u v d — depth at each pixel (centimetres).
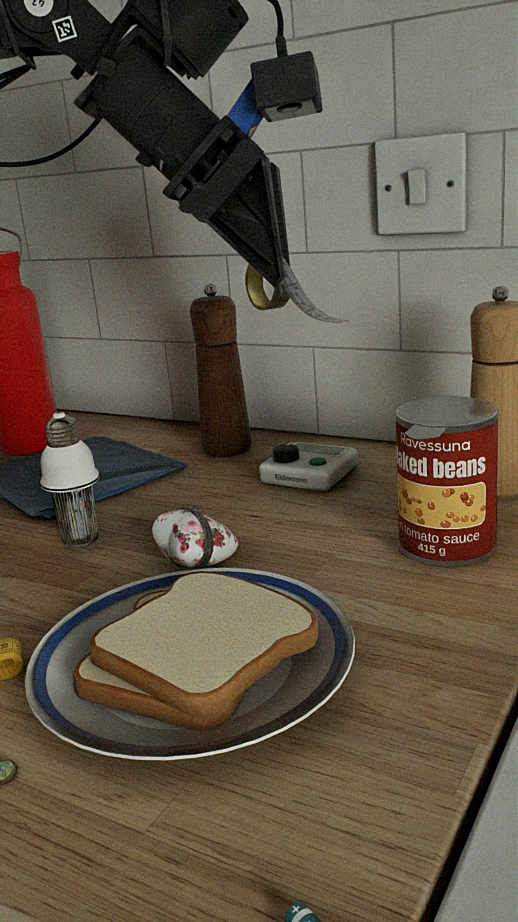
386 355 83.5
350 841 36.8
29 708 48.2
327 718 45.0
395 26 72.4
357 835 37.1
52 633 52.5
